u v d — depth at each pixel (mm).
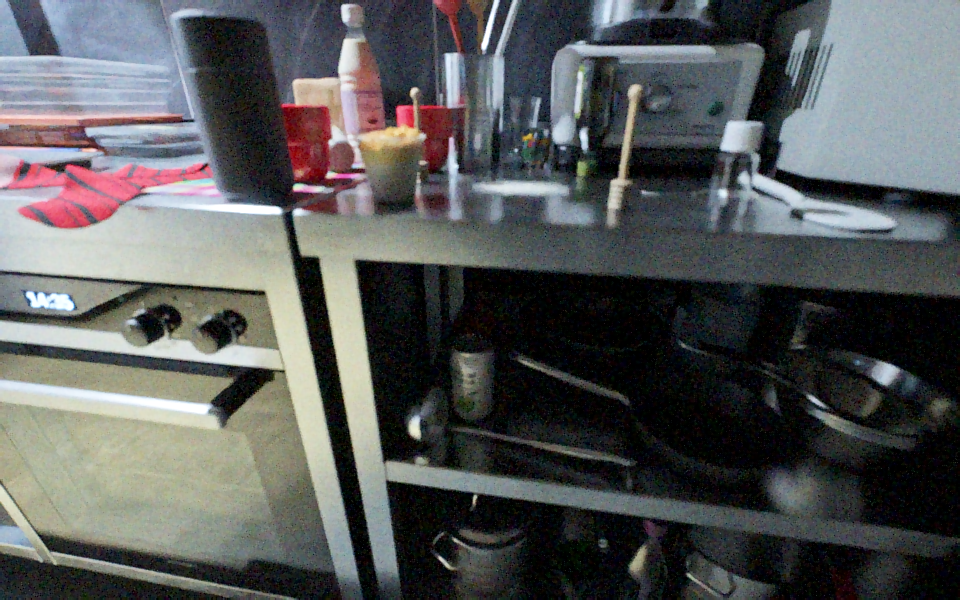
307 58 887
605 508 518
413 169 428
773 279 352
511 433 593
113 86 982
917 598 715
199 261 449
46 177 541
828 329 676
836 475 529
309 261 454
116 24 920
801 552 694
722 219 378
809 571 646
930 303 898
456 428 590
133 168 574
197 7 879
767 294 795
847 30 451
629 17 564
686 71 551
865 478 525
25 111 1047
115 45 940
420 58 852
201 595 889
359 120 665
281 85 919
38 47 971
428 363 1185
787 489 509
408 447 568
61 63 979
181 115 937
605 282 995
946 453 563
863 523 468
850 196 476
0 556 962
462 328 810
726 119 569
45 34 955
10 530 830
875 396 583
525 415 627
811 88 506
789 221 373
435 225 379
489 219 373
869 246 329
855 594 702
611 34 570
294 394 503
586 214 392
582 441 579
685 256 355
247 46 377
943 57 396
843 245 332
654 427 598
